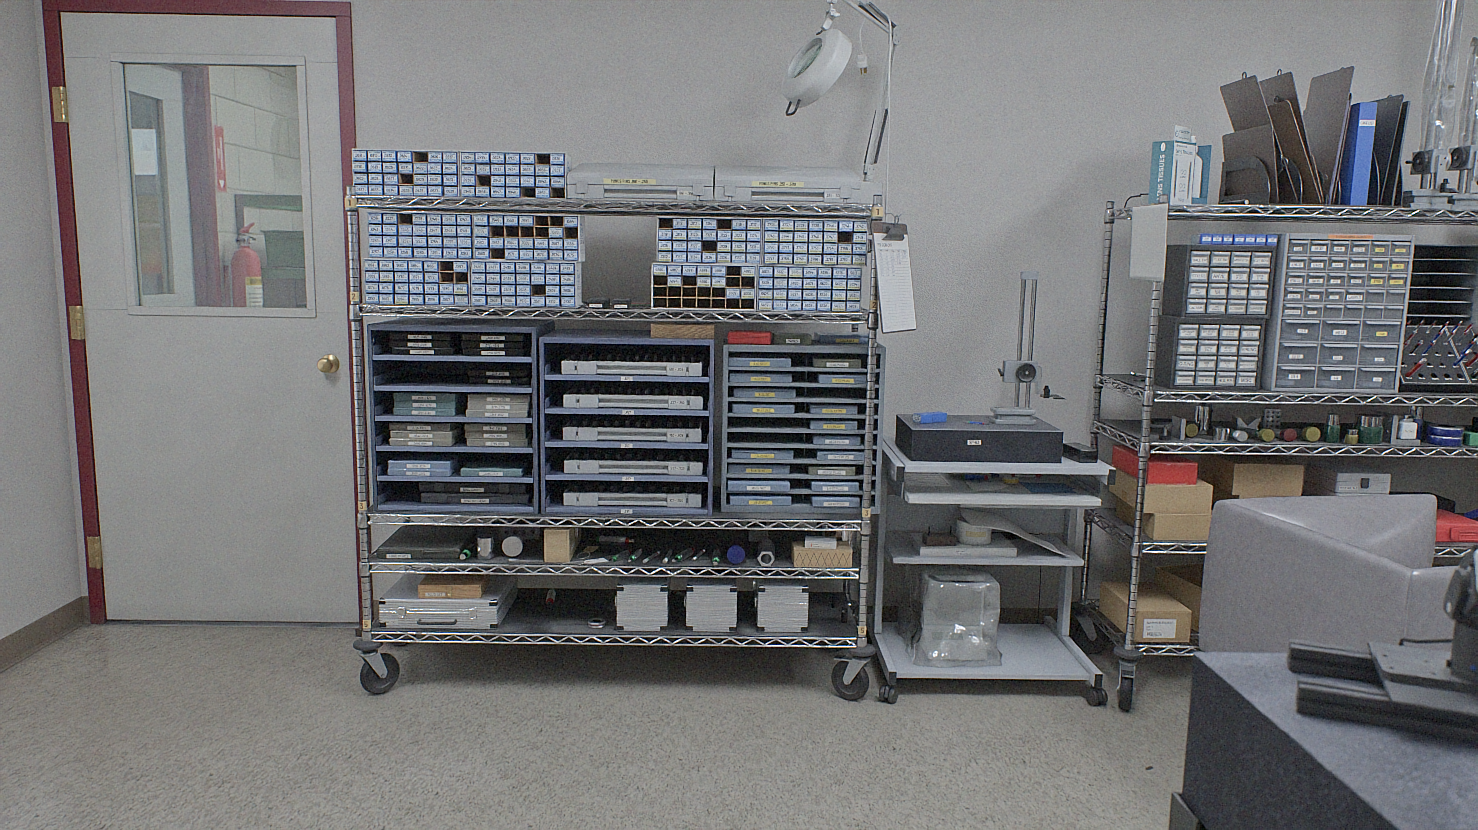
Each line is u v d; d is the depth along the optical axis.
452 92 3.636
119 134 3.640
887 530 3.885
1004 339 3.783
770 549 3.282
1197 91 3.659
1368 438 3.236
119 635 3.791
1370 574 2.382
